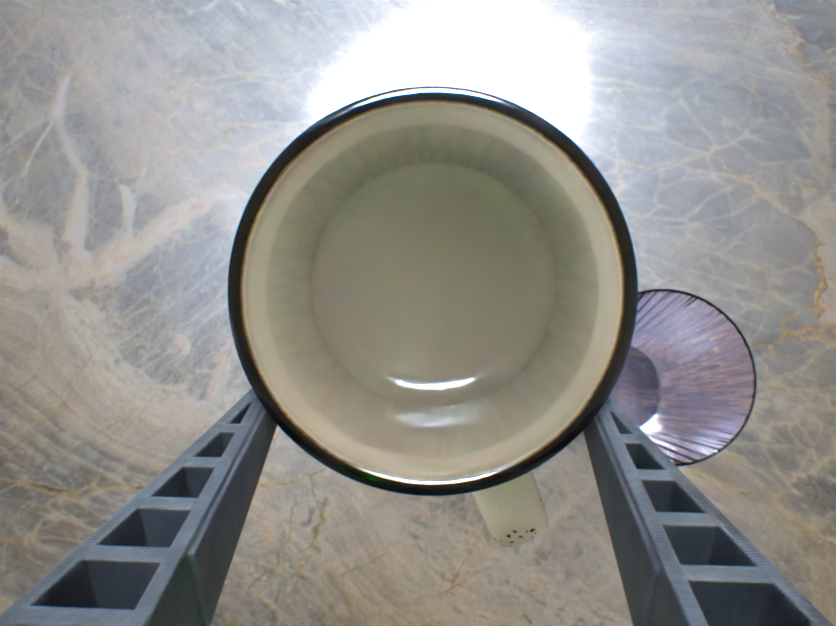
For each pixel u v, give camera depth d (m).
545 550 0.417
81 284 0.451
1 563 0.425
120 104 0.471
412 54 0.470
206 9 0.480
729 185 0.450
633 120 0.459
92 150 0.466
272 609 0.416
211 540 0.127
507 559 0.417
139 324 0.446
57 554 0.425
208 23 0.478
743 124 0.456
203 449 0.148
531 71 0.466
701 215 0.447
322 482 0.427
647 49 0.466
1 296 0.452
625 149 0.456
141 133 0.467
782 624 0.109
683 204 0.449
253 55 0.474
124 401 0.439
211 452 0.151
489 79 0.466
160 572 0.112
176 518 0.129
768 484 0.420
